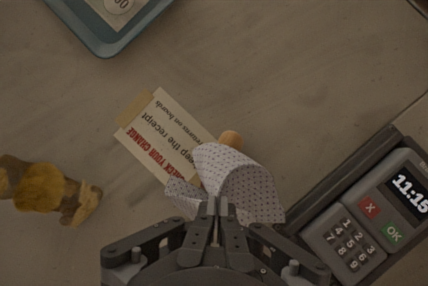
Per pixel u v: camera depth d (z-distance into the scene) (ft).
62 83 1.332
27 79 1.341
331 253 1.100
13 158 1.169
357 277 1.089
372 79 1.270
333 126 1.261
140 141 1.289
